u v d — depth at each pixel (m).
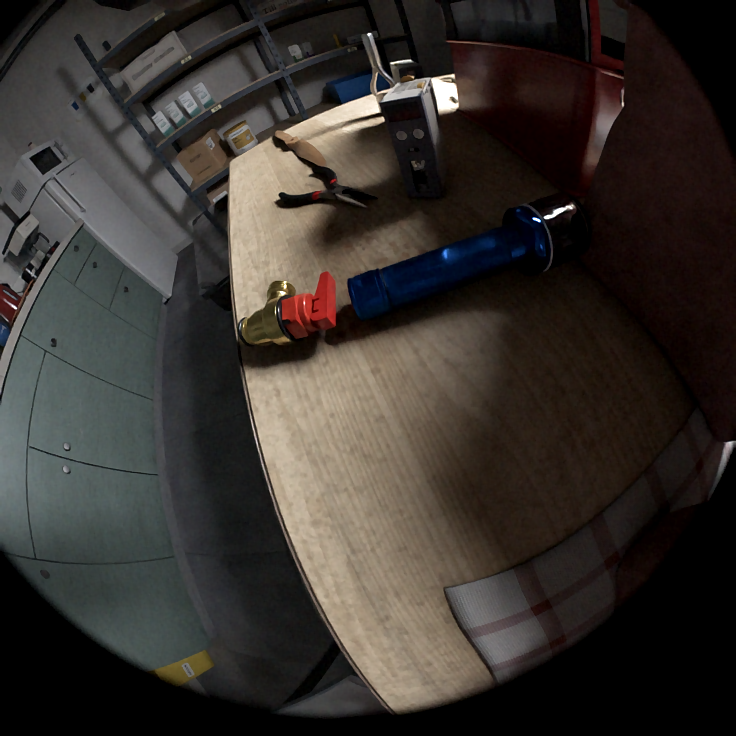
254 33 0.964
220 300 0.963
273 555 0.562
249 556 0.569
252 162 0.417
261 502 0.701
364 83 1.229
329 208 0.236
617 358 0.081
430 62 1.451
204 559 0.569
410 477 0.098
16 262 0.658
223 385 1.048
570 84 0.083
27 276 0.601
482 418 0.102
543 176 0.171
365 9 1.001
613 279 0.091
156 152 1.042
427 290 0.130
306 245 0.215
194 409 1.023
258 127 1.540
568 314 0.108
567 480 0.065
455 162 0.218
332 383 0.140
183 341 1.312
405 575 0.067
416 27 1.175
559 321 0.109
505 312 0.126
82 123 0.851
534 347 0.109
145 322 1.220
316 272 0.193
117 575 0.235
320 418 0.130
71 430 0.484
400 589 0.062
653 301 0.063
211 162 1.282
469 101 0.246
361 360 0.142
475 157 0.214
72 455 0.430
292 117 1.509
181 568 0.506
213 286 0.891
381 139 0.296
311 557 0.084
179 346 1.301
